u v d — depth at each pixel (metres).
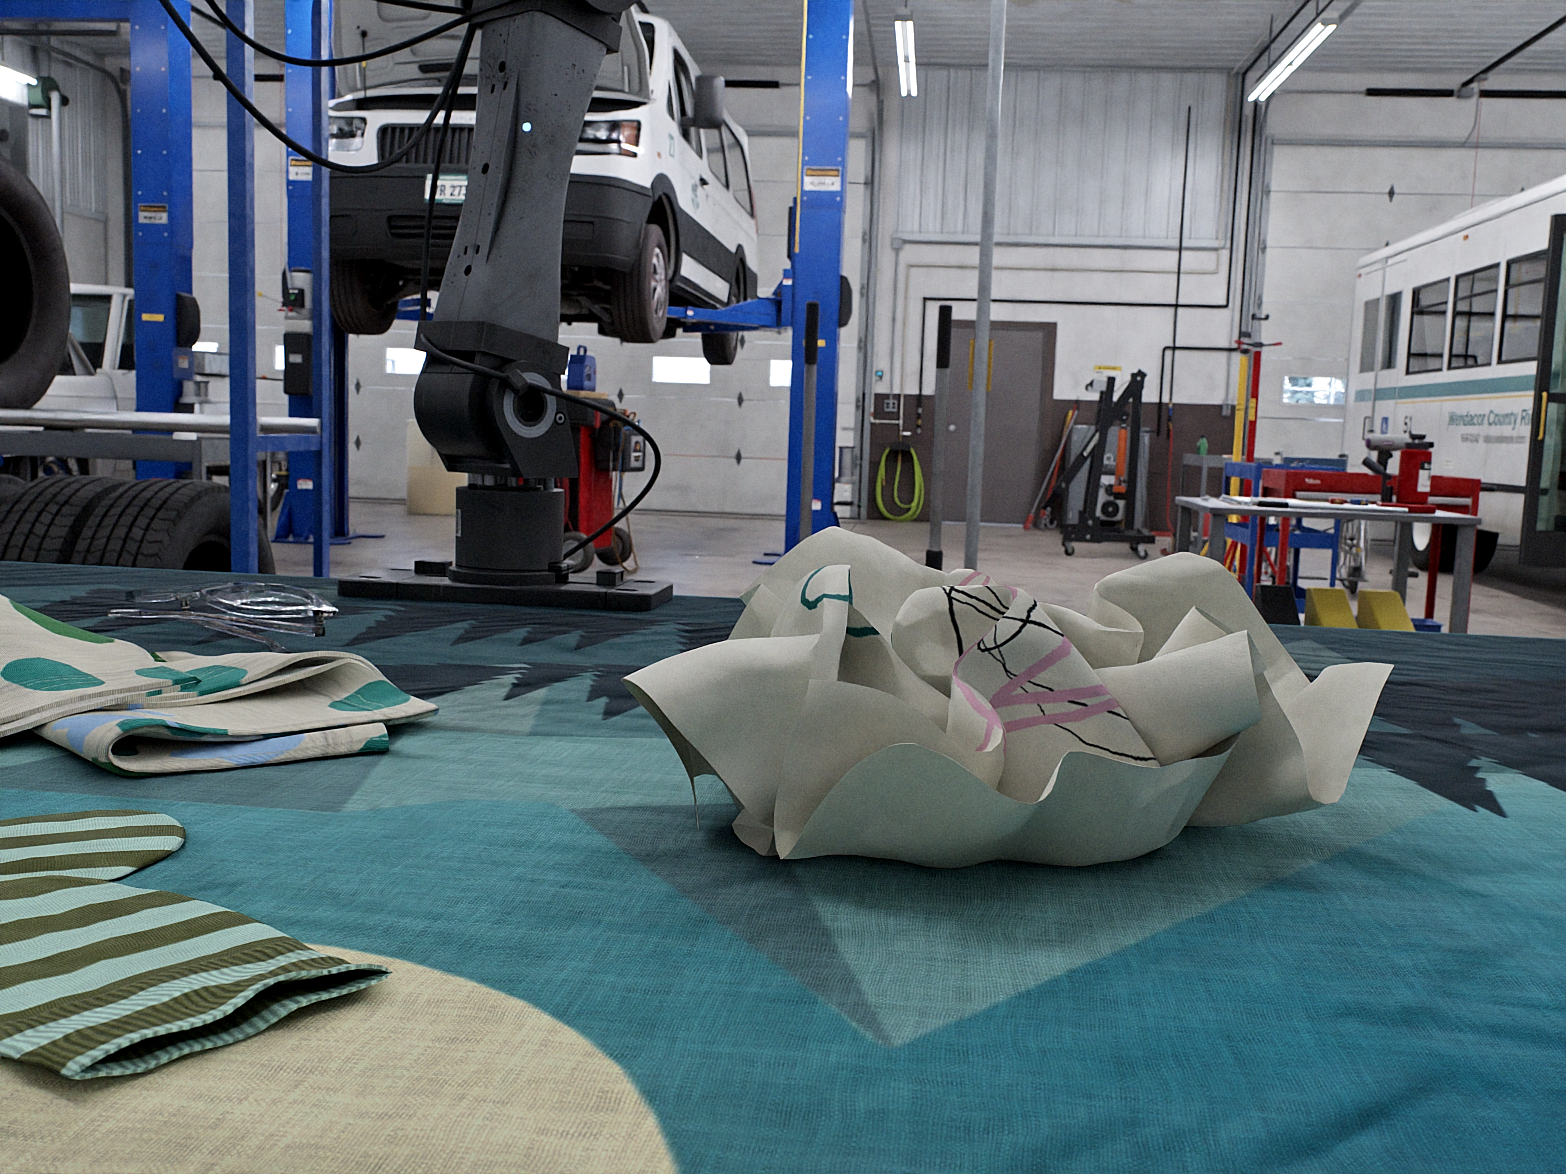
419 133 0.801
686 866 0.358
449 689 0.575
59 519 3.440
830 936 0.312
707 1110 0.231
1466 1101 0.244
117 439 4.757
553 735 0.499
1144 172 14.663
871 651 0.373
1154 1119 0.234
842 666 0.381
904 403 15.161
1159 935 0.320
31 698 0.465
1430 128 14.345
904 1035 0.263
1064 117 14.680
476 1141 0.219
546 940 0.304
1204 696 0.358
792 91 14.920
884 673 0.371
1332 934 0.325
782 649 0.354
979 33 13.501
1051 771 0.360
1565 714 0.607
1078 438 14.438
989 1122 0.231
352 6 8.306
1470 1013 0.282
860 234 14.960
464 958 0.292
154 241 9.777
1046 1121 0.232
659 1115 0.229
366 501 15.395
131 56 9.657
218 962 0.278
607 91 8.541
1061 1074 0.249
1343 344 14.605
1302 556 12.454
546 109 0.825
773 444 15.292
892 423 15.197
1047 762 0.360
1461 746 0.534
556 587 0.842
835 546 0.479
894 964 0.297
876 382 15.166
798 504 10.244
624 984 0.282
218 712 0.481
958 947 0.308
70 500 3.492
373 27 8.403
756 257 13.019
